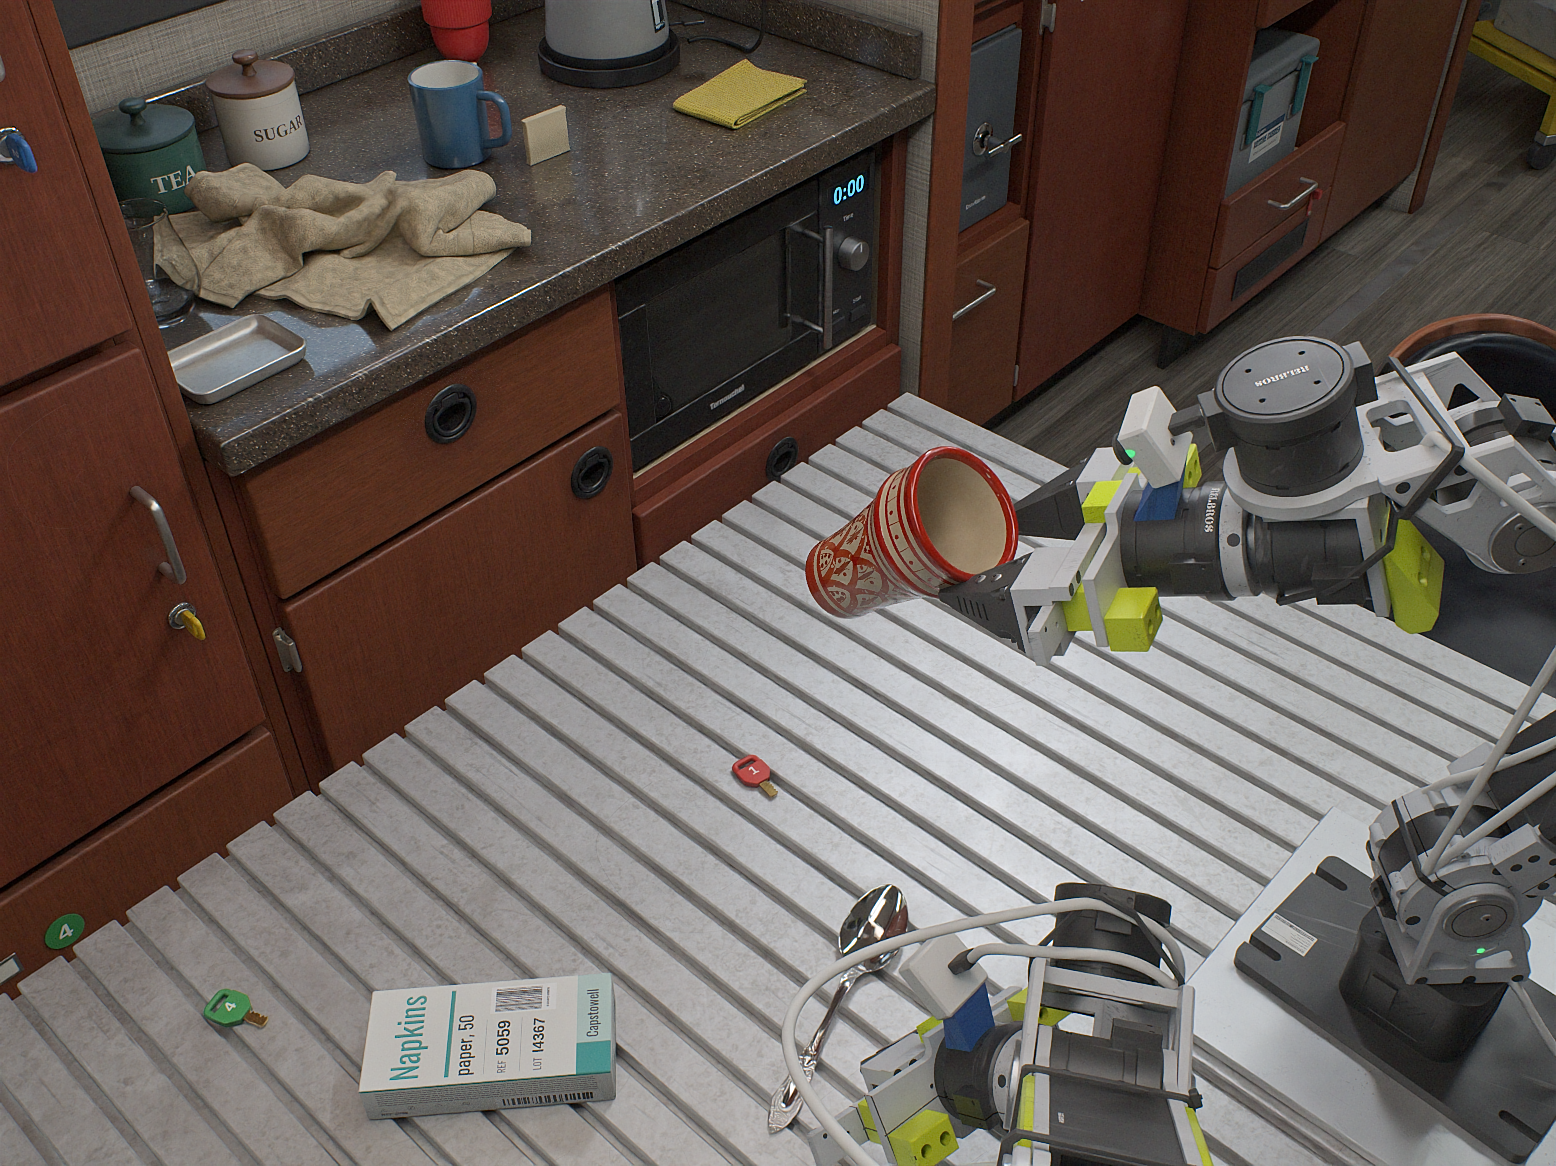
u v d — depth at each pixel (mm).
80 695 1333
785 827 1155
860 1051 1008
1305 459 686
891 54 1872
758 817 1165
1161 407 741
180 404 1305
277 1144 963
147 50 1714
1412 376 729
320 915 1099
